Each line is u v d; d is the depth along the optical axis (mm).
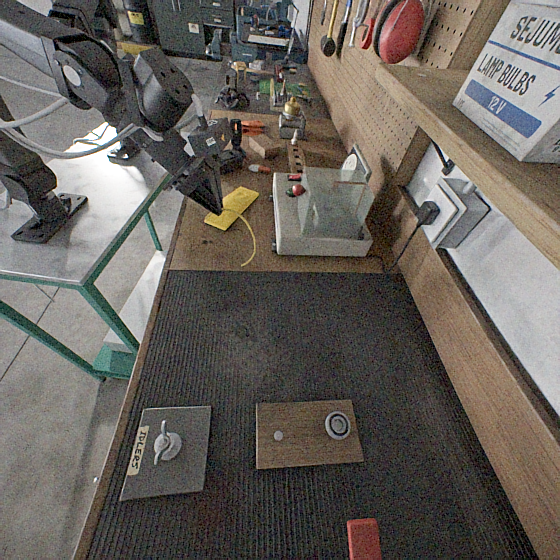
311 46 1708
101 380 1251
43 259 606
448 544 375
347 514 380
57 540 957
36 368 1288
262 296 603
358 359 529
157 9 4324
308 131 1199
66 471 1065
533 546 382
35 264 596
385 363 529
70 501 1015
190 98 372
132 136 407
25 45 354
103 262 646
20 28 343
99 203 747
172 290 589
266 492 386
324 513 378
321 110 1385
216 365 494
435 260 563
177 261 642
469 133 281
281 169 963
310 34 1745
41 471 1061
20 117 2804
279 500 382
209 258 658
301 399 471
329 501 386
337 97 1232
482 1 451
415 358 542
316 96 1519
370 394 487
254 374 491
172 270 628
